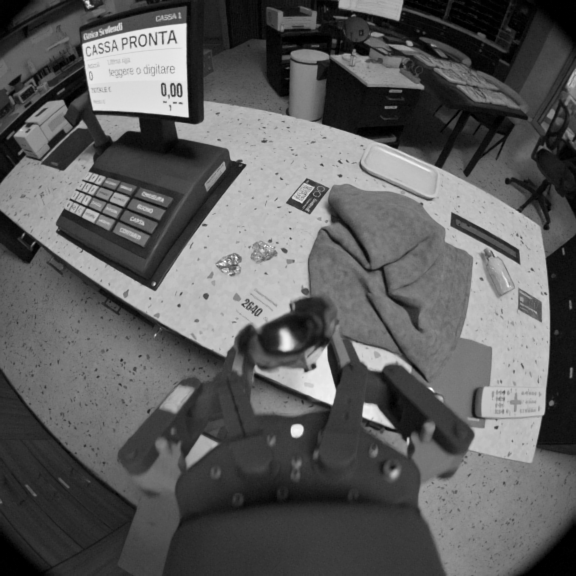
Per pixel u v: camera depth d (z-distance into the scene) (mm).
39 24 819
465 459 1033
